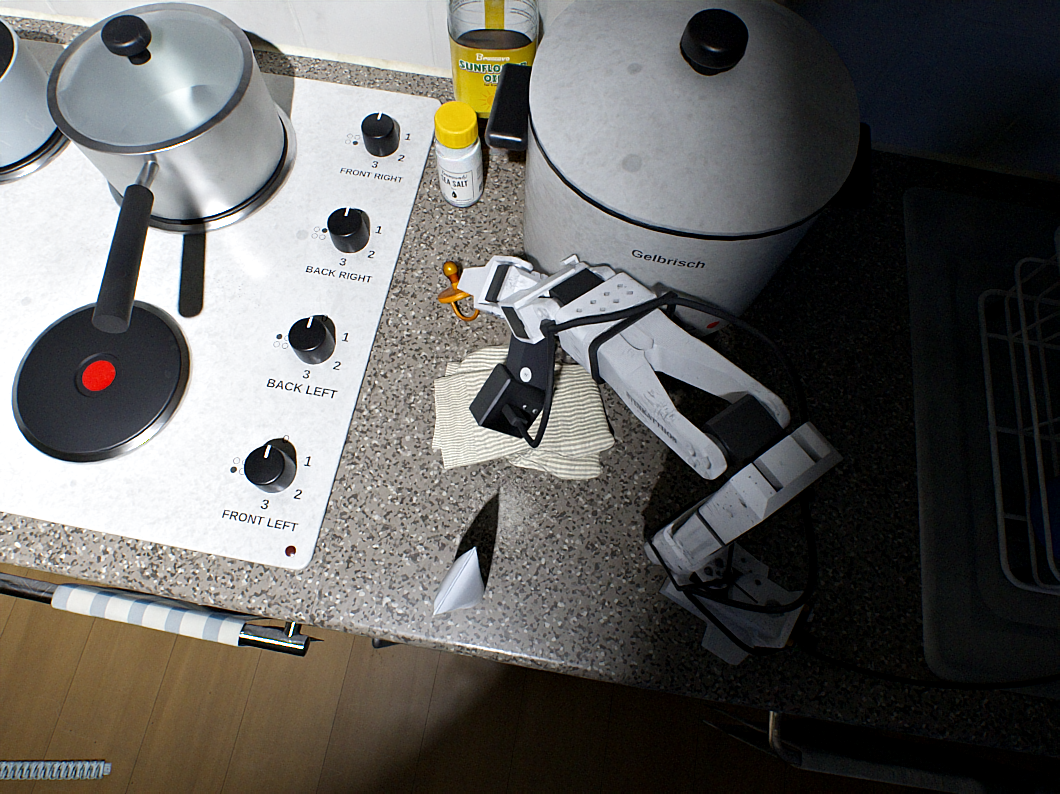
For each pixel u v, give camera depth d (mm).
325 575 502
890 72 593
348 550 509
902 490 543
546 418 369
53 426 522
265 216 610
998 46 548
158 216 593
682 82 410
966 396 579
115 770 1223
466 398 542
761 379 575
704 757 1271
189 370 548
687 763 1266
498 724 1279
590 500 531
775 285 611
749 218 400
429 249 611
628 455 546
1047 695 485
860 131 476
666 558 433
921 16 537
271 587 497
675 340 340
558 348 579
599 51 430
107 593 668
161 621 654
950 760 672
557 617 497
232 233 602
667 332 343
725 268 441
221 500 513
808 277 615
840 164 419
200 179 551
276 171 620
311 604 494
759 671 488
